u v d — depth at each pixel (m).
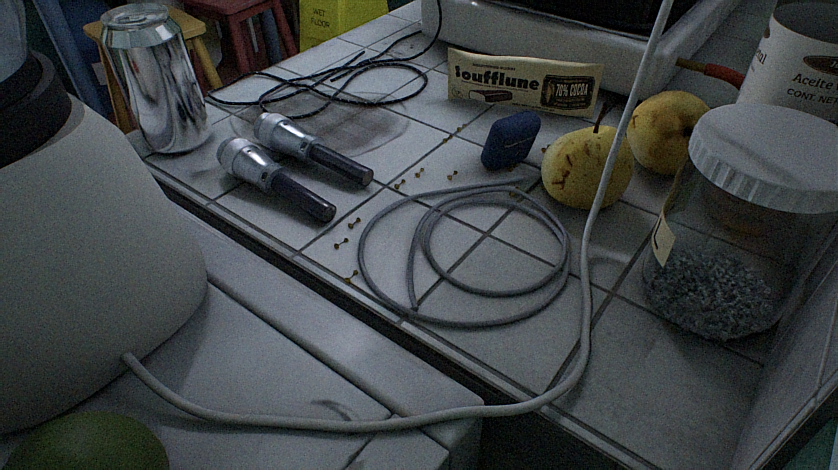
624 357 0.354
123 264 0.300
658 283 0.365
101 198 0.282
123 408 0.315
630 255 0.425
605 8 0.624
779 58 0.357
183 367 0.336
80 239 0.278
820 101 0.352
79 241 0.278
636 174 0.504
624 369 0.347
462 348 0.359
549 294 0.390
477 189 0.477
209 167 0.511
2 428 0.291
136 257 0.306
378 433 0.304
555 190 0.449
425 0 0.675
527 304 0.387
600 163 0.422
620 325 0.373
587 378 0.342
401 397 0.321
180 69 0.479
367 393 0.326
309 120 0.577
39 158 0.260
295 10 2.771
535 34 0.609
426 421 0.304
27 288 0.265
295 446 0.298
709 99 0.611
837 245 0.304
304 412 0.313
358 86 0.633
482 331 0.369
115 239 0.293
